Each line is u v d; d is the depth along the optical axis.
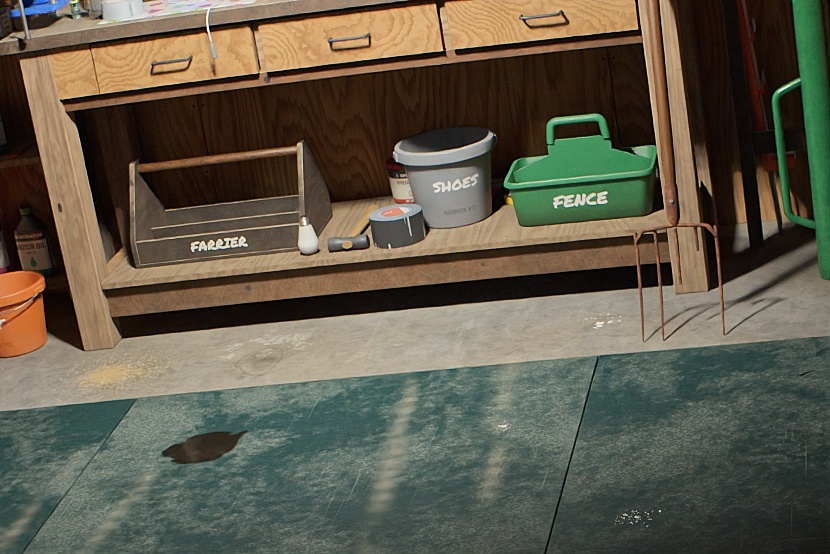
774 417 4.803
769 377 5.023
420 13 5.357
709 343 5.274
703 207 5.961
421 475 4.764
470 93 6.021
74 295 5.795
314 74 5.477
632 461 4.683
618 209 5.645
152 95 5.541
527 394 5.123
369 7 5.365
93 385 5.604
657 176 5.982
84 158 6.139
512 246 5.621
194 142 6.162
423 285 5.980
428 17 5.360
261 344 5.713
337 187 6.184
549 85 5.990
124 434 5.245
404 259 5.688
